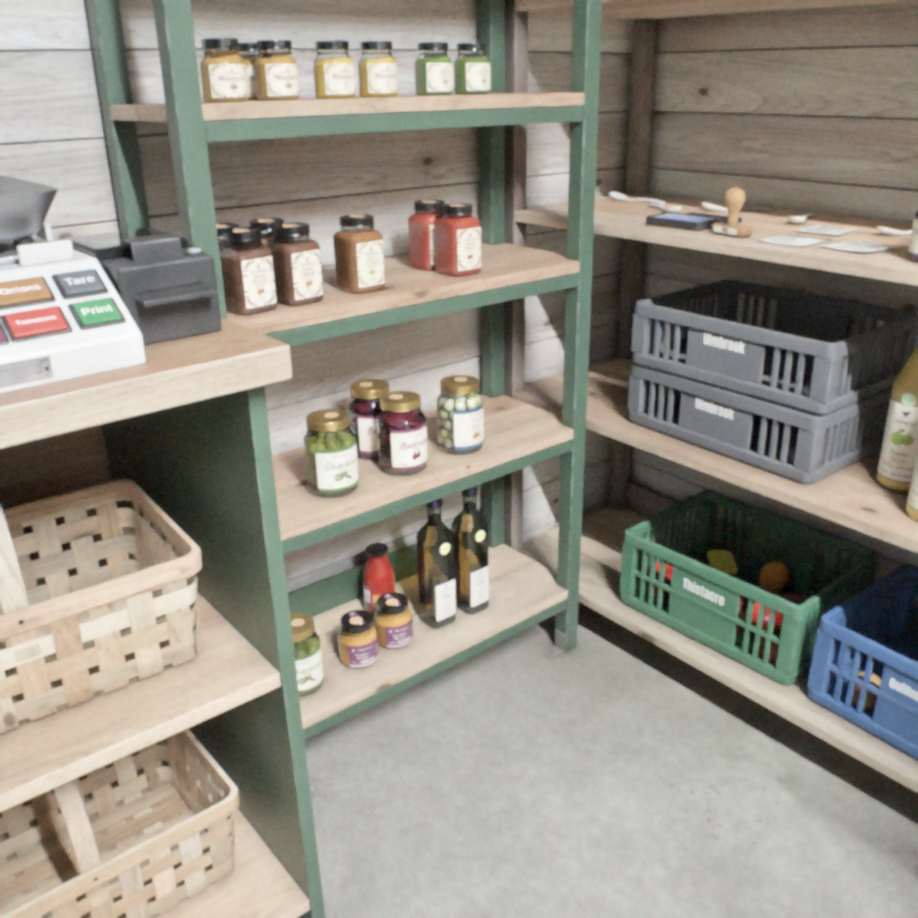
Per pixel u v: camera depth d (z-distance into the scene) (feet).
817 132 5.375
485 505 6.475
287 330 4.039
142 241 2.828
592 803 4.881
